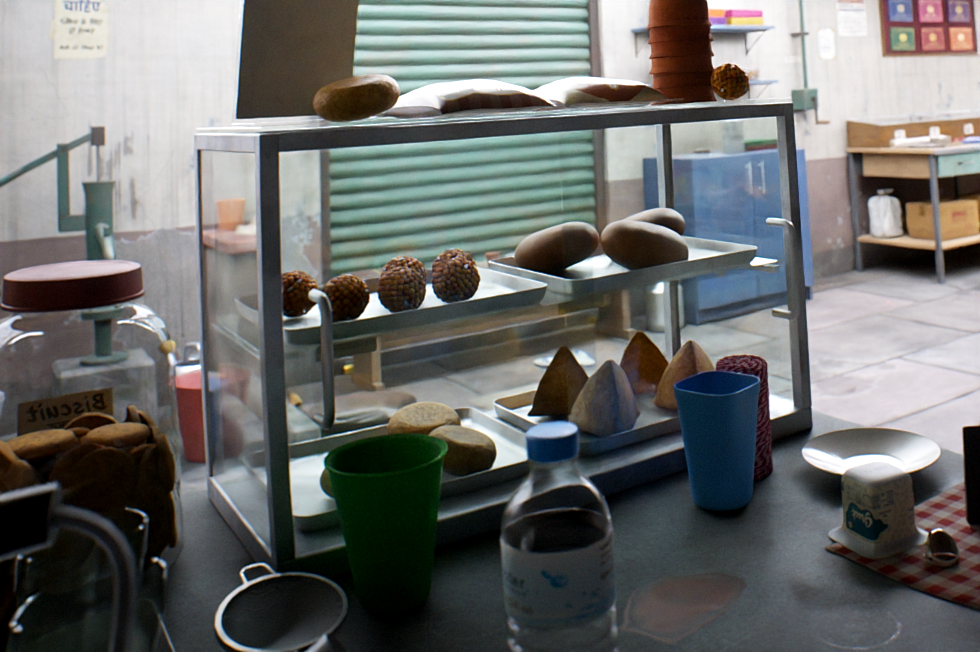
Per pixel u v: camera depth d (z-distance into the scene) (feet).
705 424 2.637
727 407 2.623
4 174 12.257
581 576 1.537
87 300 2.323
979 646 1.885
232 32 14.225
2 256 12.136
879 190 21.249
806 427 3.264
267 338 2.286
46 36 12.741
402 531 2.123
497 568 2.353
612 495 2.796
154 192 13.356
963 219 20.442
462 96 2.869
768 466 2.886
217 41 14.086
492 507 2.573
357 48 15.523
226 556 2.427
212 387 2.839
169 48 13.683
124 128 13.216
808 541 2.433
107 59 13.178
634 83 3.296
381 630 2.054
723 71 3.410
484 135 2.677
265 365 2.276
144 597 2.228
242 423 11.173
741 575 2.269
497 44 16.963
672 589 2.212
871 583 2.189
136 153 13.273
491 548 2.469
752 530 2.517
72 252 12.638
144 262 13.168
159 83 13.555
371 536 2.107
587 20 18.163
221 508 2.679
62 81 12.803
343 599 2.014
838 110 21.599
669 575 2.287
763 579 2.243
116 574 1.187
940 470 2.847
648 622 2.064
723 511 2.645
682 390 2.680
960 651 1.873
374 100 2.575
